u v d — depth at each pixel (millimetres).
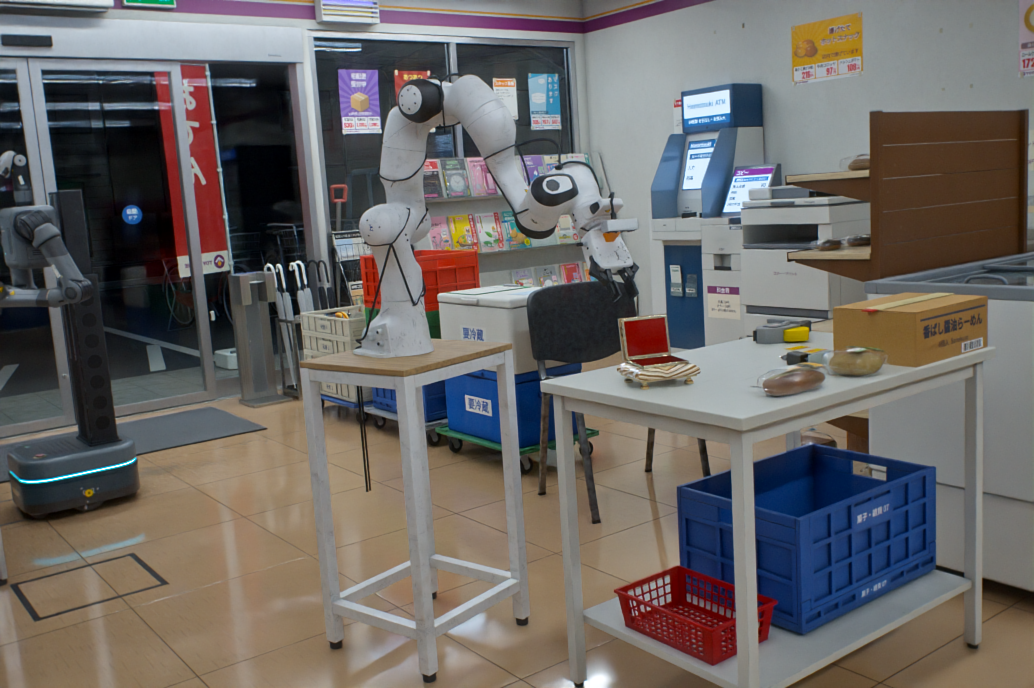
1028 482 2574
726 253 6090
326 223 6672
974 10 5353
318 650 2674
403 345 2536
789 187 5897
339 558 3356
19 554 3613
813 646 2129
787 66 6363
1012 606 2660
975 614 2421
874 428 2923
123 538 3715
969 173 3293
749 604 1898
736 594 1912
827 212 5408
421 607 2422
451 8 7101
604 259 2242
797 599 2168
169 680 2559
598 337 3969
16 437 5604
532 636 2672
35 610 3081
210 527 3777
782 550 2192
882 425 2900
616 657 2522
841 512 2232
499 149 2351
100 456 4076
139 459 4907
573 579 2335
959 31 5435
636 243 7710
